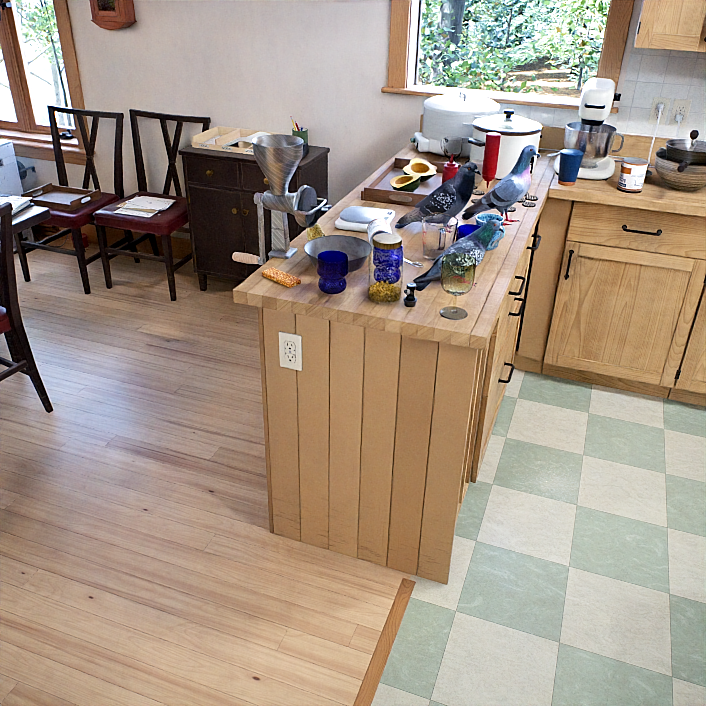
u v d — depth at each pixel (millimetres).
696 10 2588
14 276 2664
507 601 2144
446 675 1924
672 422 2966
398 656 1971
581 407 3049
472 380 1805
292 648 1987
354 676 1916
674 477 2660
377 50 3359
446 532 2087
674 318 2874
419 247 2200
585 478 2644
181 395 3066
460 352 1778
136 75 3870
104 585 2165
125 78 3903
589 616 2102
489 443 2817
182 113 3883
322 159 3615
